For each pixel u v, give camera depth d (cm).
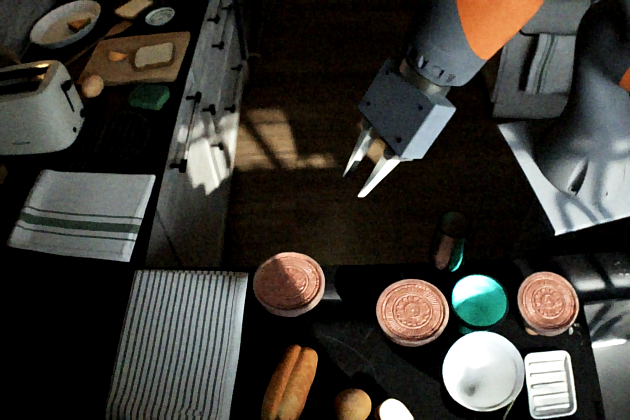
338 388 86.9
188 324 94.7
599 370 108.0
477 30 55.5
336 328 93.8
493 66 241.8
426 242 213.8
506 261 100.1
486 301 92.3
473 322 92.5
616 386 105.9
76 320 96.2
